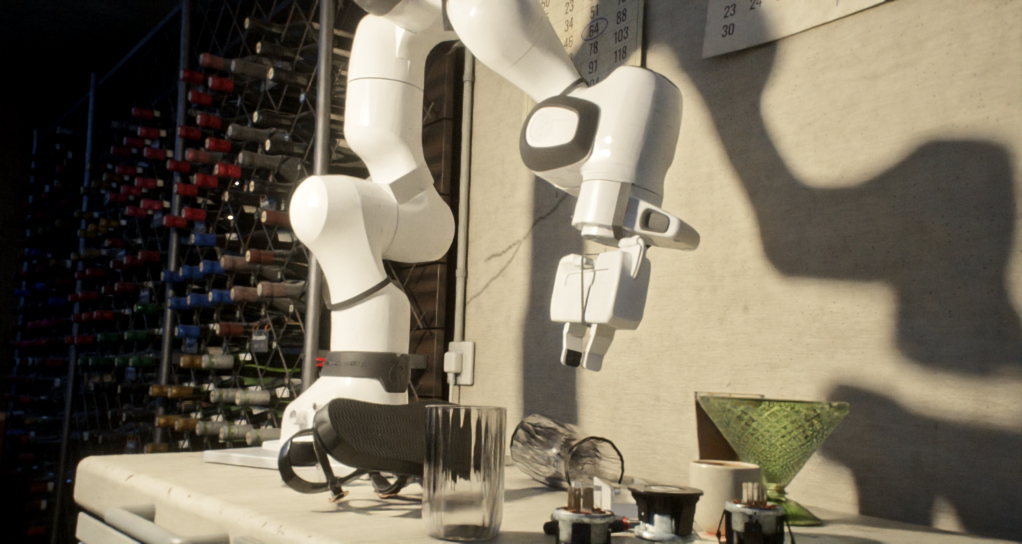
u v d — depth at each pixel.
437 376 1.738
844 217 1.105
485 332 1.694
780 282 1.169
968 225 0.990
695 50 1.327
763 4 1.227
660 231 0.870
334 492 0.813
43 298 3.661
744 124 1.240
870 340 1.065
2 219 3.926
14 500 3.369
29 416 3.413
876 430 1.051
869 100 1.095
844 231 1.103
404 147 1.250
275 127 1.806
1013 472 0.937
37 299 3.982
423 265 1.824
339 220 1.186
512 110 1.685
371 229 1.211
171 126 2.588
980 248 0.978
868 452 1.057
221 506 0.844
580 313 0.907
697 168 1.300
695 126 1.312
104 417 3.274
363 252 1.204
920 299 1.023
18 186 3.969
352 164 1.793
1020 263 0.947
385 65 1.241
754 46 1.241
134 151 2.725
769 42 1.221
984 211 0.979
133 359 2.350
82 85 4.147
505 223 1.671
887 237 1.060
